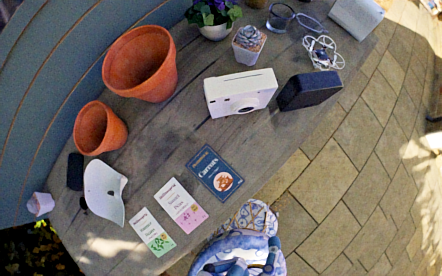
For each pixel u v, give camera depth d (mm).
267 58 402
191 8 295
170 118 396
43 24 136
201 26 332
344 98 1274
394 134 1227
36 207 306
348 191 1208
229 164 383
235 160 383
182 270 1197
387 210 1165
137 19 320
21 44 119
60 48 210
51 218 385
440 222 1057
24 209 336
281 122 387
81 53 268
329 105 387
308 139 1256
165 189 380
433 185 1136
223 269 205
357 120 1254
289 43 405
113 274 365
